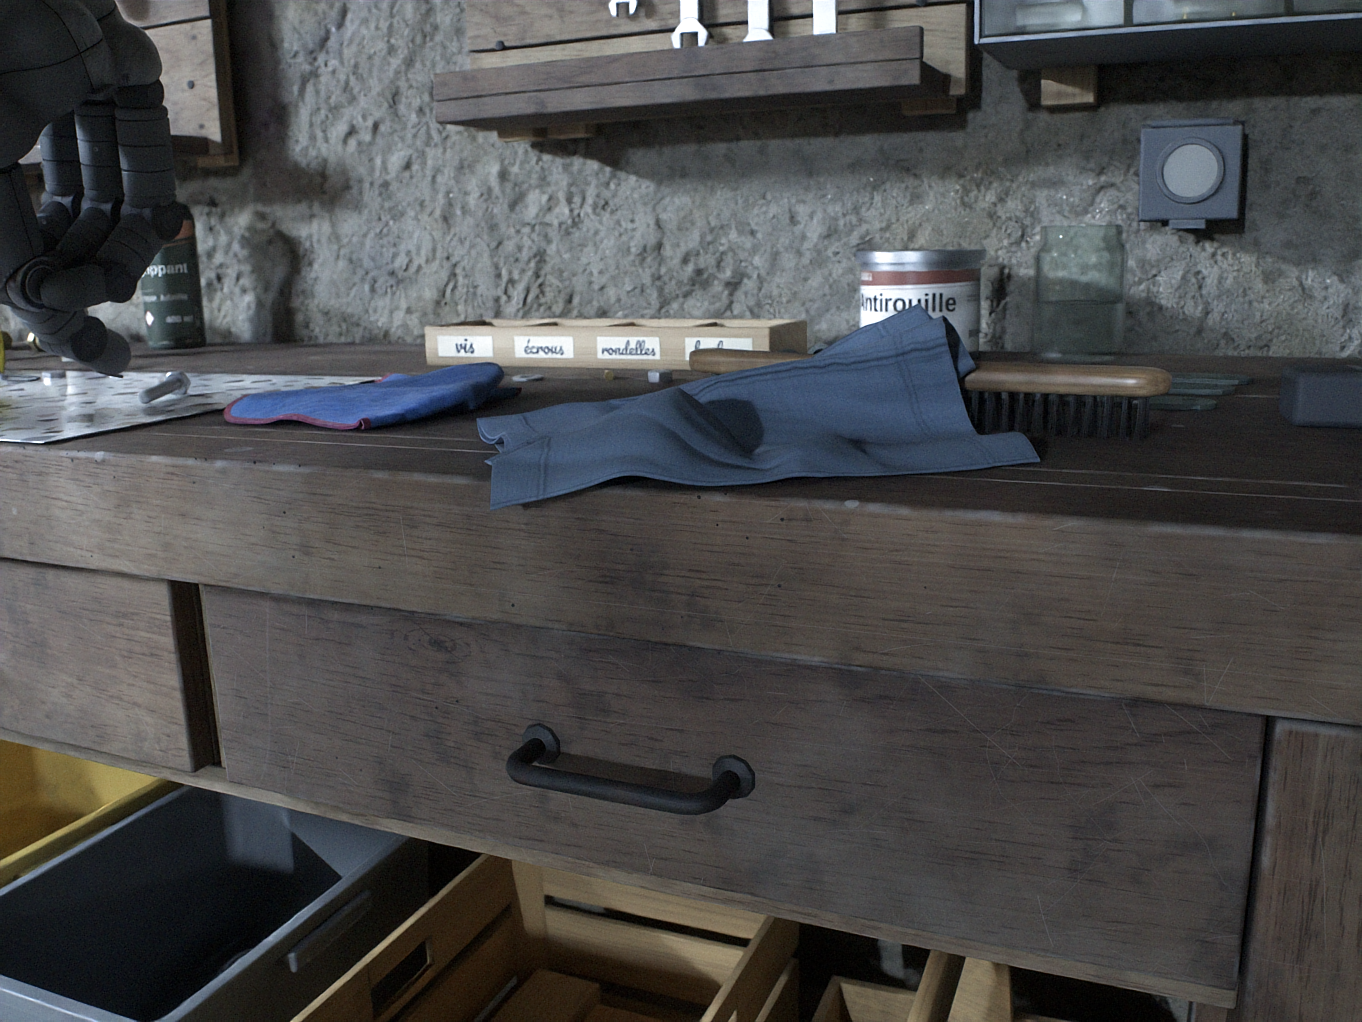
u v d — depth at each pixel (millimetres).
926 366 595
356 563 576
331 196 1338
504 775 581
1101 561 430
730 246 1151
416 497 552
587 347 991
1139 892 462
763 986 992
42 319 726
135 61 696
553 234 1230
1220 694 422
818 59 938
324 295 1364
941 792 488
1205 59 945
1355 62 904
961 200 1061
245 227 1391
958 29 974
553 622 535
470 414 738
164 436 686
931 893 499
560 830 574
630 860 561
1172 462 527
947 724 480
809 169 1107
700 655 521
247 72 1352
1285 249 951
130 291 741
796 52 944
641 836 555
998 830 481
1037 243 1040
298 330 1387
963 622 456
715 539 493
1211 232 970
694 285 1180
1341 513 424
